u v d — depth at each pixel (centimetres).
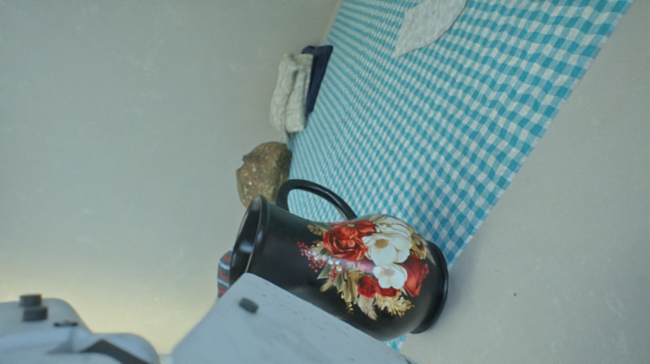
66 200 97.5
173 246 109.2
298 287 27.3
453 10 40.2
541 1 30.2
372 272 27.6
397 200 40.6
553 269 23.3
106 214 101.2
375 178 46.5
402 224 30.5
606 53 24.3
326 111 71.5
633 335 18.7
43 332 6.5
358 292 27.5
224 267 90.8
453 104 36.7
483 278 27.9
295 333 8.9
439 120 38.0
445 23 40.9
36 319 7.0
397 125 45.3
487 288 27.3
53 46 82.3
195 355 5.5
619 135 22.1
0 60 81.6
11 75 83.2
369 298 27.5
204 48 88.1
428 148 38.3
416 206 37.3
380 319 27.8
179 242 109.0
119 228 103.6
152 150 96.1
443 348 29.4
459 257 30.7
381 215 32.0
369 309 27.7
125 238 105.3
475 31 36.8
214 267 115.0
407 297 27.5
